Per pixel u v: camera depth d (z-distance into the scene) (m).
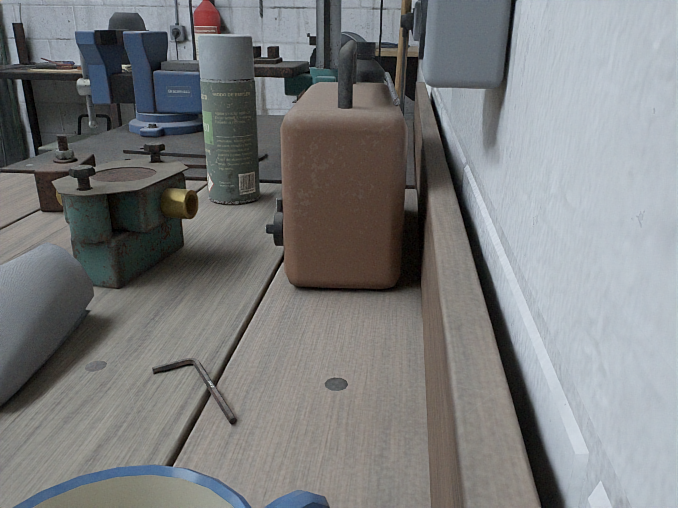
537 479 0.218
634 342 0.137
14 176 0.843
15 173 0.860
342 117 0.438
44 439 0.315
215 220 0.668
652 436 0.125
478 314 0.263
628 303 0.141
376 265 0.478
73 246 0.486
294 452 0.309
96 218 0.463
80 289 0.421
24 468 0.294
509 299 0.290
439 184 0.478
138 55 1.100
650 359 0.128
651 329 0.128
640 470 0.130
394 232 0.469
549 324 0.211
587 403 0.167
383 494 0.282
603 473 0.160
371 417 0.337
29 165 0.879
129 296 0.480
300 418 0.335
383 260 0.476
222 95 0.673
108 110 3.840
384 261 0.476
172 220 0.558
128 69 3.245
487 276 0.363
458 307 0.269
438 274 0.308
